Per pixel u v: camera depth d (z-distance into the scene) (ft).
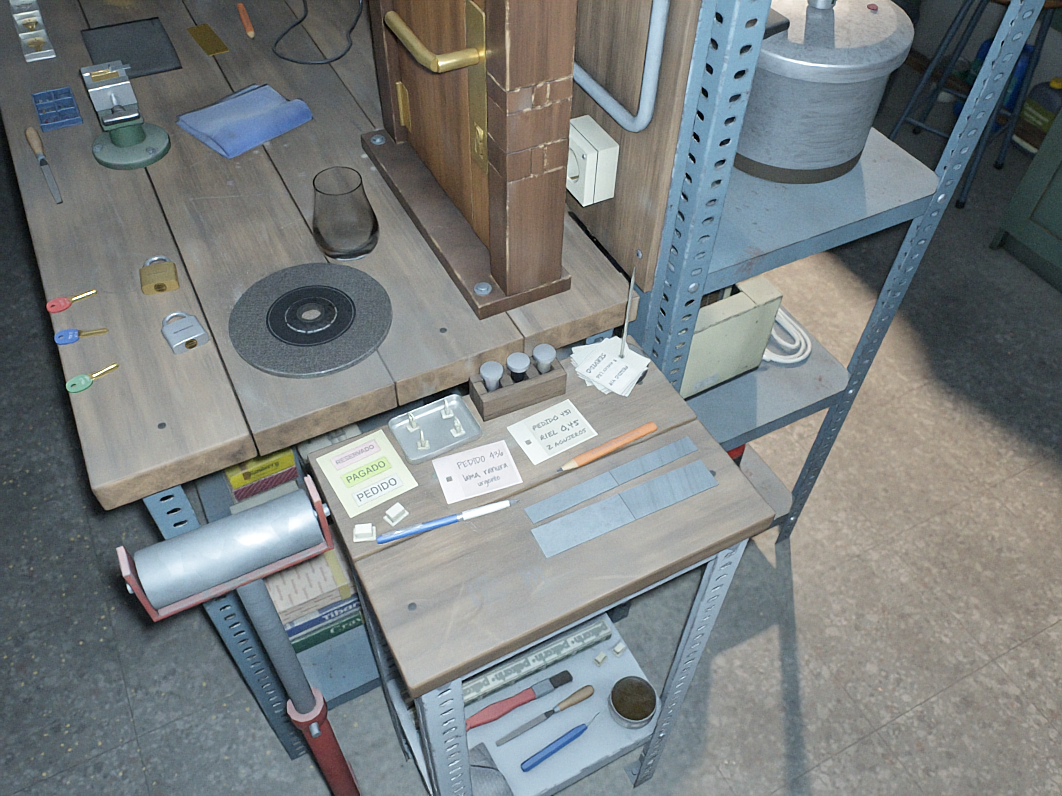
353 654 4.905
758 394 4.765
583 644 4.524
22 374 6.896
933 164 9.094
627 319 3.064
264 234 3.512
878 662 5.509
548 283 3.257
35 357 7.017
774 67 3.406
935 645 5.594
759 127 3.651
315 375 3.003
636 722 4.233
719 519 2.834
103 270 3.345
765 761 5.094
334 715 5.204
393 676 4.446
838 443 6.649
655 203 3.009
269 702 4.408
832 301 7.688
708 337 4.338
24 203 3.602
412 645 2.526
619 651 4.534
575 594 2.644
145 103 4.111
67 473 6.292
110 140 3.817
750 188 3.795
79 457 6.387
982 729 5.251
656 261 3.212
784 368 4.898
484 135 2.950
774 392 4.778
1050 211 7.502
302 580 4.695
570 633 4.635
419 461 2.930
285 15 4.705
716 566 3.045
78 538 5.947
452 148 3.318
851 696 5.361
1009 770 5.100
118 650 5.436
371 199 3.677
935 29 10.182
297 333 3.116
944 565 5.978
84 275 3.324
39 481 6.242
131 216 3.562
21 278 7.616
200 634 5.517
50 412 6.654
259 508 2.356
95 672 5.342
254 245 3.466
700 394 4.709
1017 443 6.693
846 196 3.772
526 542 2.759
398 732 4.721
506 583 2.662
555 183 2.914
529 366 3.102
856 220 3.663
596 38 2.985
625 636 5.578
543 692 4.379
